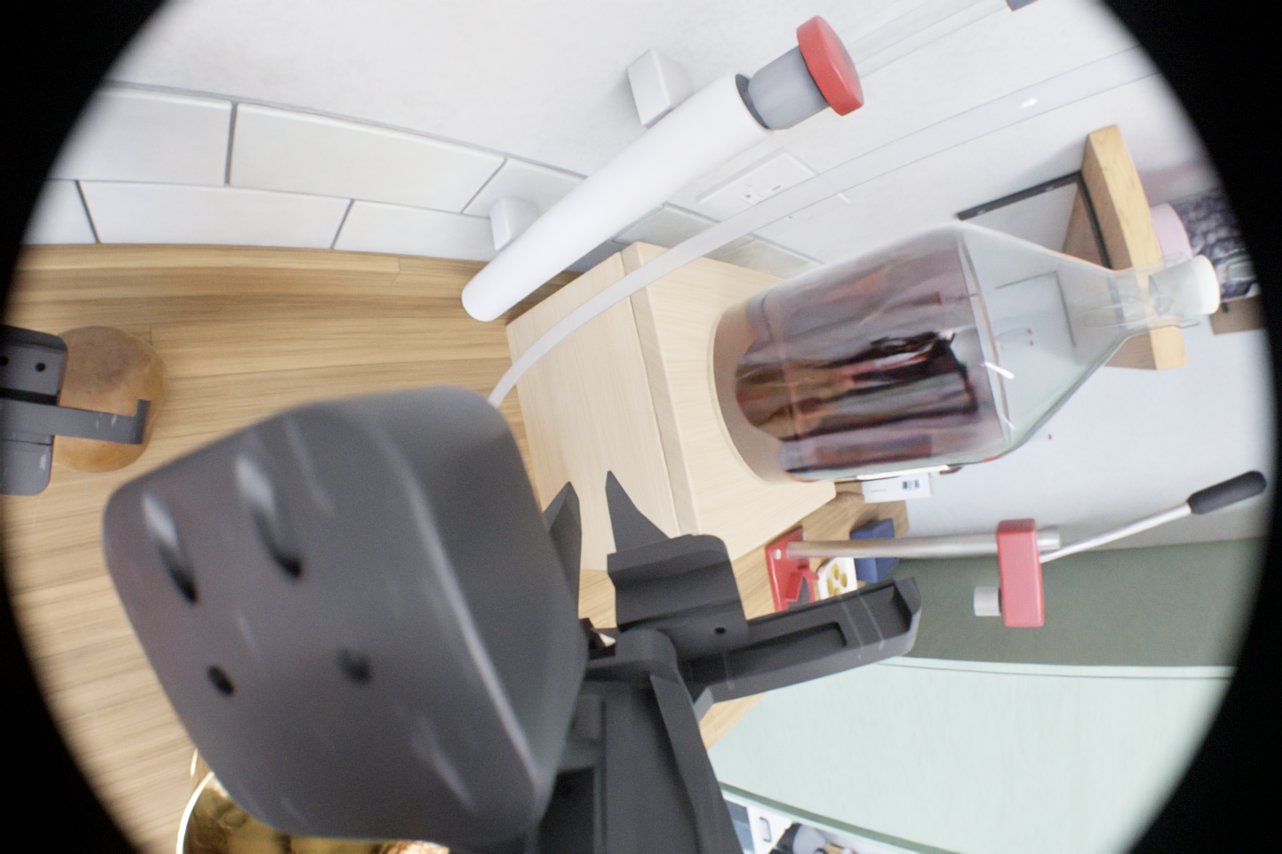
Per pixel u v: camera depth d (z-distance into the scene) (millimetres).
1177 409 833
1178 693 509
